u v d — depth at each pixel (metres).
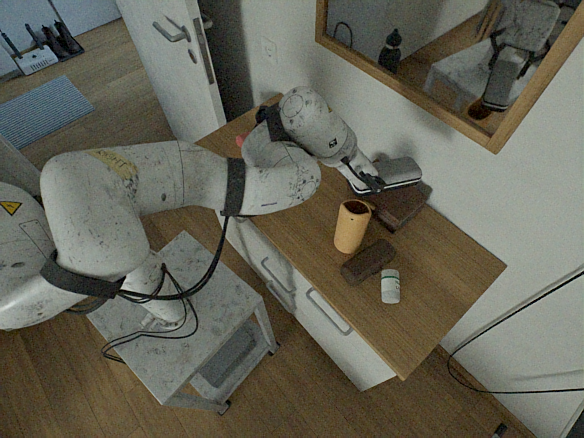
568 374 0.999
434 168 0.938
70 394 1.519
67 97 2.558
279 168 0.426
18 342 1.640
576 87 0.572
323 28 0.927
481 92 0.695
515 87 0.638
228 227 1.519
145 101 2.518
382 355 0.823
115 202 0.343
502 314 1.077
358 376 1.246
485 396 1.468
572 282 0.805
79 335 1.653
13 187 0.384
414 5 0.696
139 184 0.365
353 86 0.995
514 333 1.085
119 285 0.357
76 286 0.322
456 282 0.913
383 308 0.881
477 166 0.824
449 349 1.499
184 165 0.394
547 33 0.549
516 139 0.708
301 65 1.127
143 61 1.812
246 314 0.895
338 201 1.055
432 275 0.925
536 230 0.799
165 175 0.381
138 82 2.634
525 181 0.748
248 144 0.501
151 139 2.316
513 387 1.275
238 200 0.419
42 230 0.381
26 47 2.811
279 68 1.237
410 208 0.946
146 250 0.359
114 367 1.574
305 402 1.485
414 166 0.727
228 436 1.426
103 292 0.345
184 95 1.544
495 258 0.946
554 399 1.122
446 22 0.666
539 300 0.920
